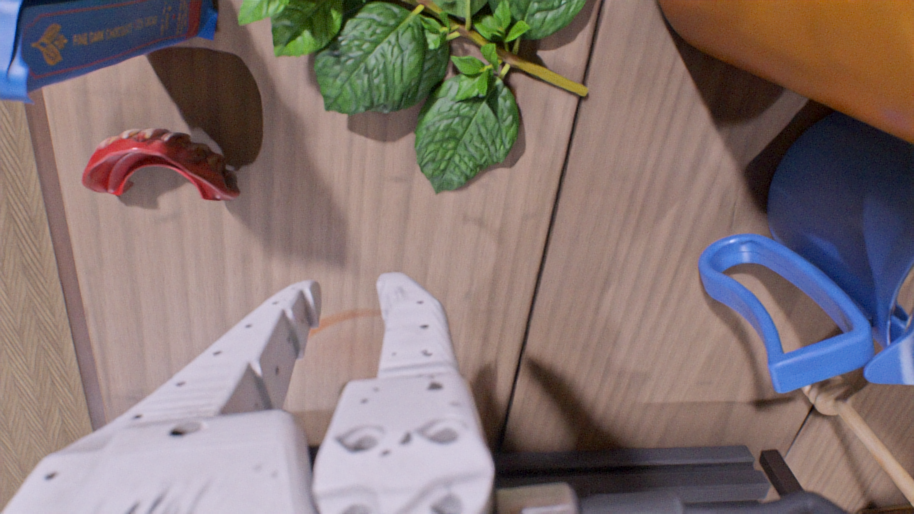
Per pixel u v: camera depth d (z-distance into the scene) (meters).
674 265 0.277
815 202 0.224
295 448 0.071
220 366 0.109
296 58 0.224
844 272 0.207
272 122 0.235
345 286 0.273
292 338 0.132
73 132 0.233
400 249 0.266
